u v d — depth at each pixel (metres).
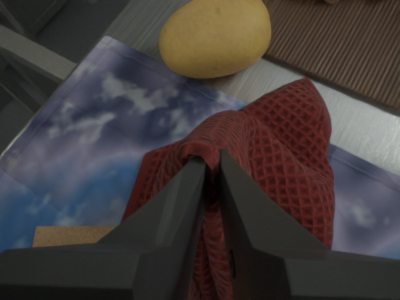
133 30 0.318
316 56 0.282
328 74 0.274
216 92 0.282
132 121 0.279
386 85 0.265
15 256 0.052
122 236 0.076
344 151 0.251
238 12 0.241
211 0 0.248
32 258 0.052
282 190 0.210
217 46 0.244
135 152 0.268
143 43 0.311
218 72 0.263
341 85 0.269
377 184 0.240
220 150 0.122
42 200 0.260
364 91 0.265
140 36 0.314
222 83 0.286
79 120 0.285
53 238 0.244
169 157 0.130
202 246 0.167
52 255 0.052
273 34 0.295
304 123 0.239
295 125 0.241
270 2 0.309
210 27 0.242
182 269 0.089
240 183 0.099
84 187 0.261
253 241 0.074
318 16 0.298
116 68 0.302
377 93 0.263
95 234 0.242
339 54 0.280
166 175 0.134
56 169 0.269
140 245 0.069
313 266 0.050
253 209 0.086
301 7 0.303
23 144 0.281
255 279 0.071
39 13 1.293
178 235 0.080
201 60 0.251
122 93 0.291
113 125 0.279
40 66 0.479
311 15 0.299
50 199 0.260
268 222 0.081
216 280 0.162
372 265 0.050
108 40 0.315
